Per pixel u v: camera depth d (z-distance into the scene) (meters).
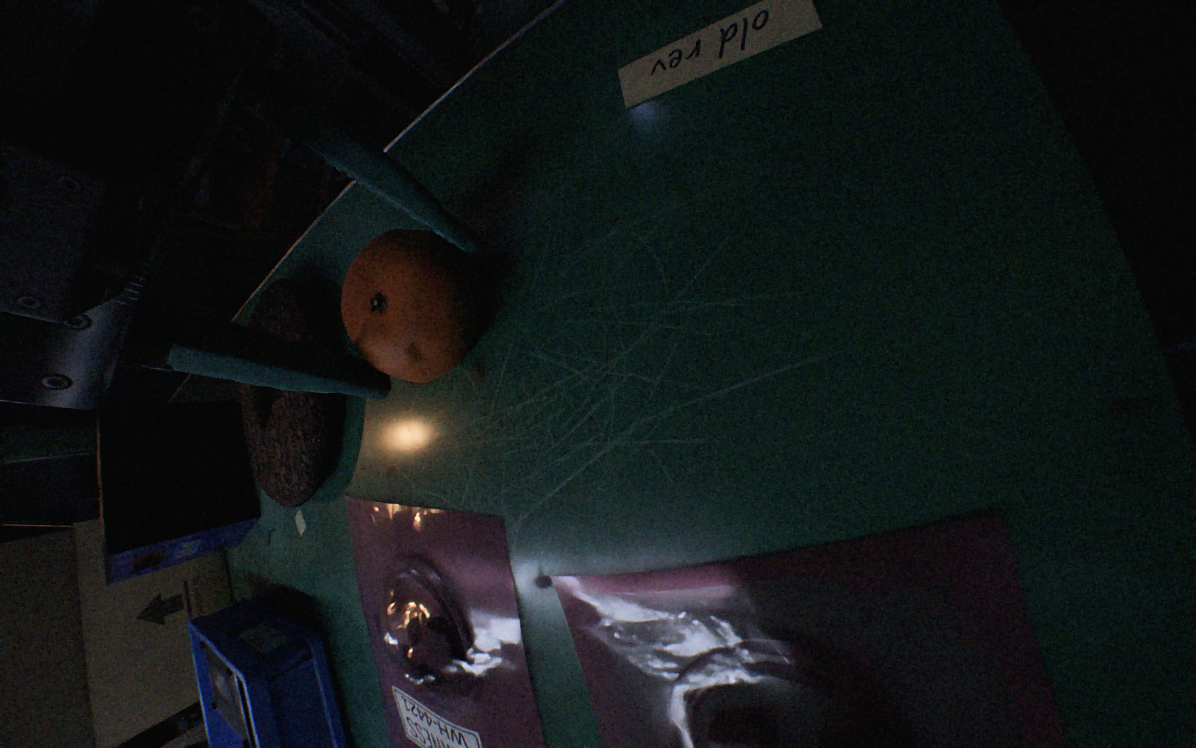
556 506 0.140
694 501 0.116
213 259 3.210
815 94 0.099
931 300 0.085
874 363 0.092
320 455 0.206
